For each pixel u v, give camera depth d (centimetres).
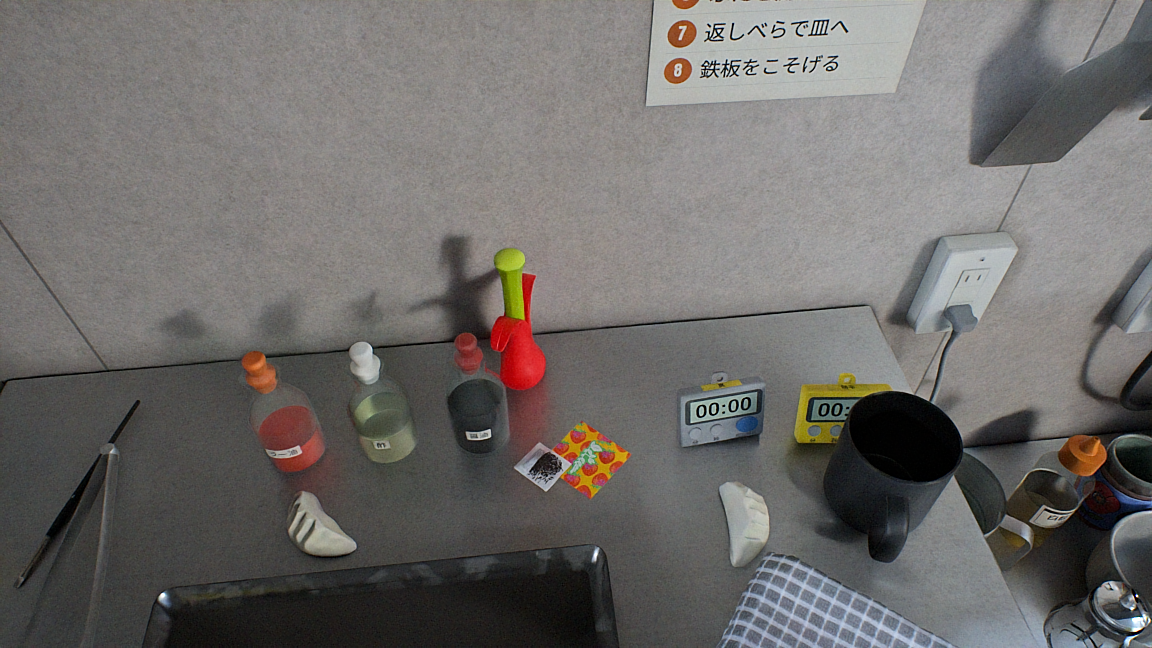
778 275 79.9
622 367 78.8
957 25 61.1
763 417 71.6
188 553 65.8
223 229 68.2
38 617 61.2
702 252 76.3
